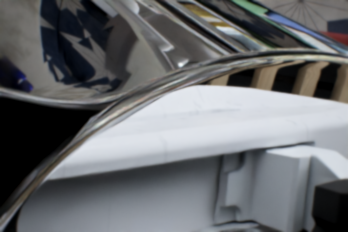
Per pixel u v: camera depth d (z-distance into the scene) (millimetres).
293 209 143
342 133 141
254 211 140
